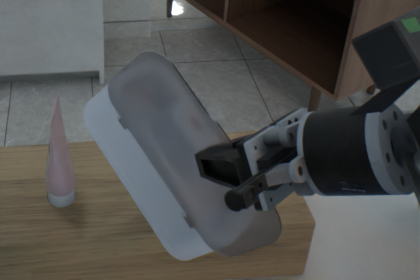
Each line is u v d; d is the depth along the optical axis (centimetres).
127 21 243.7
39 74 222.9
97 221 65.0
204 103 209.4
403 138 37.4
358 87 181.7
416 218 74.7
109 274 66.3
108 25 244.1
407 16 31.4
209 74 223.8
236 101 209.8
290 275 68.4
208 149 46.7
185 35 247.5
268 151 40.3
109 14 242.4
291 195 67.3
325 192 38.3
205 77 222.3
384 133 35.6
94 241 63.4
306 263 69.7
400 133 37.4
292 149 40.9
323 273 68.5
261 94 212.6
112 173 71.0
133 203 67.0
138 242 63.9
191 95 46.3
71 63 213.1
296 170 37.1
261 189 36.9
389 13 171.9
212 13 223.2
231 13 216.4
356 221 74.6
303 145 38.3
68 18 203.5
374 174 35.1
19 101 213.7
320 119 38.6
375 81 31.0
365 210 76.0
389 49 30.3
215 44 241.0
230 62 230.0
